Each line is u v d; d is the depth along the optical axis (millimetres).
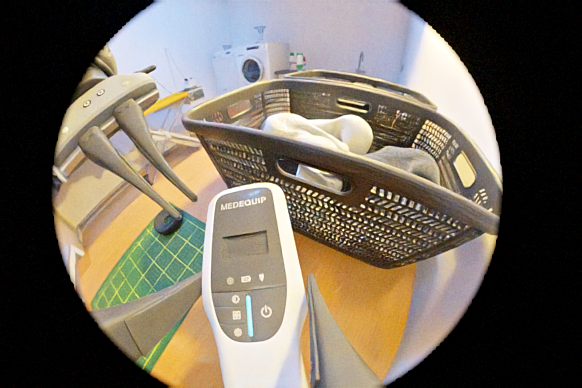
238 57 1774
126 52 986
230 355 50
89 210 1272
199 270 304
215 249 91
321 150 134
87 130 64
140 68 1262
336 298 254
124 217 415
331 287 271
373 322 209
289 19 1536
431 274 225
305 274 295
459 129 204
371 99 348
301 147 142
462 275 138
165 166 91
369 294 249
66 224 897
